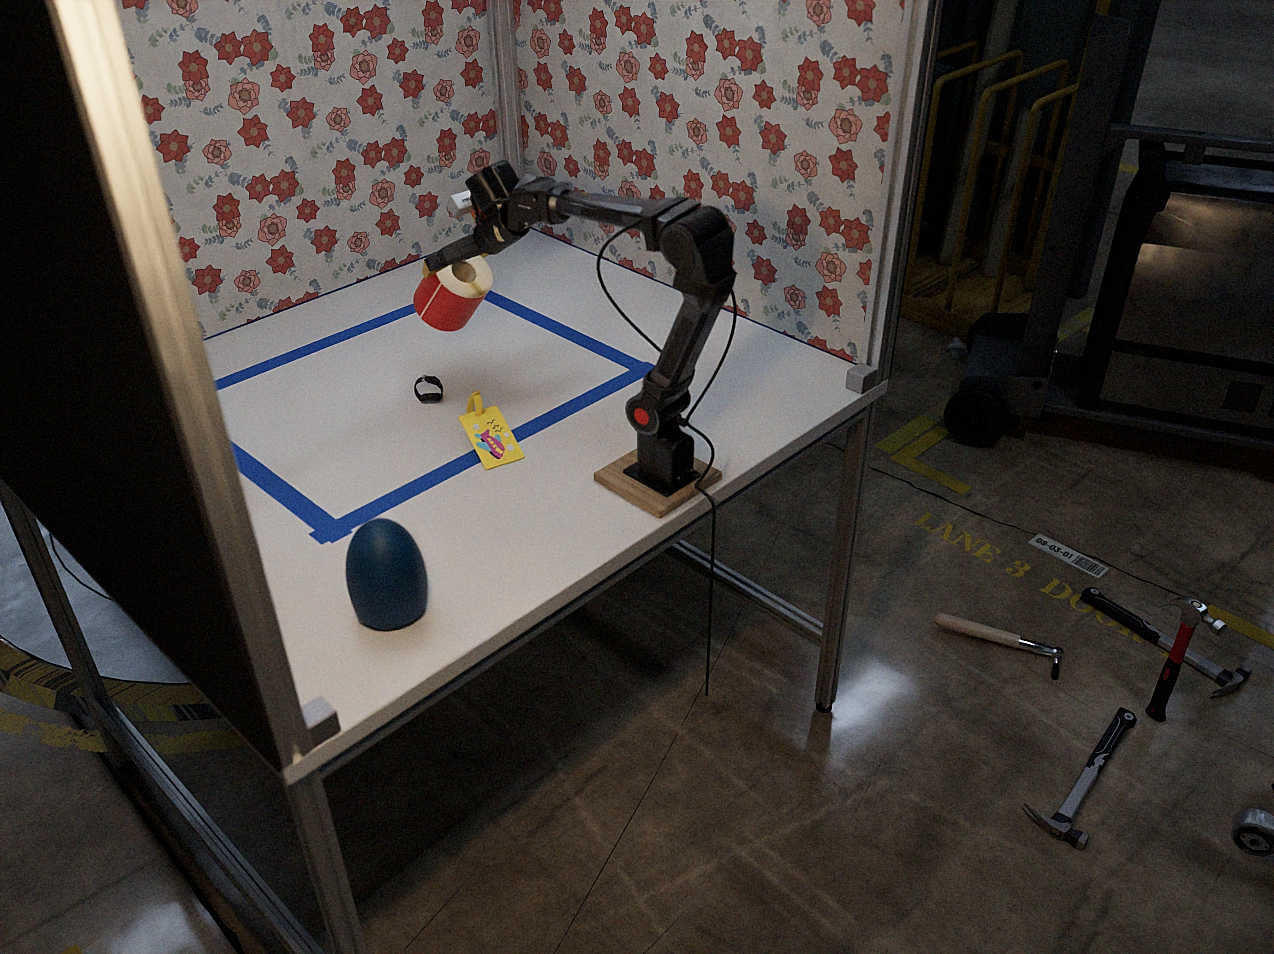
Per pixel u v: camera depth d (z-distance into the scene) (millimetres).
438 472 1731
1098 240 3960
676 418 1647
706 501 1681
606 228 2325
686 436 1629
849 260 1908
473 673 1453
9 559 2876
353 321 2147
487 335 2097
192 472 1011
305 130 2062
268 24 1930
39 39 813
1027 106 3900
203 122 1917
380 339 2087
